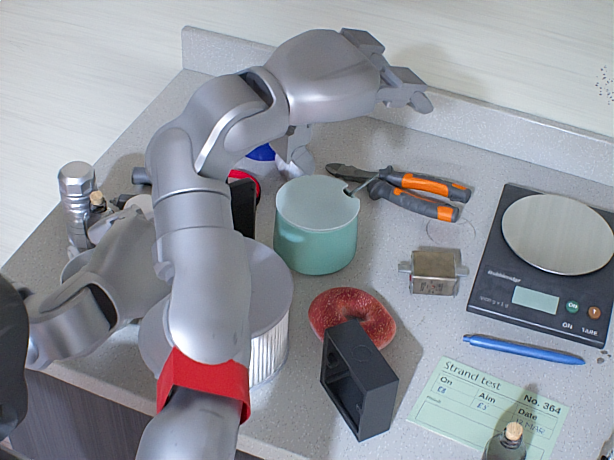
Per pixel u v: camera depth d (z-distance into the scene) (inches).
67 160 64.86
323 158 48.70
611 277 41.66
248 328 26.02
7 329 19.34
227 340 25.12
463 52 47.34
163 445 23.40
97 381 37.42
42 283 41.14
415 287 41.47
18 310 19.82
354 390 37.52
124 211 34.25
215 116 26.52
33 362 29.92
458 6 45.71
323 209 40.98
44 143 64.65
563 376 38.61
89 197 40.77
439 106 49.25
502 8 44.82
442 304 41.42
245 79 28.81
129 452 41.80
